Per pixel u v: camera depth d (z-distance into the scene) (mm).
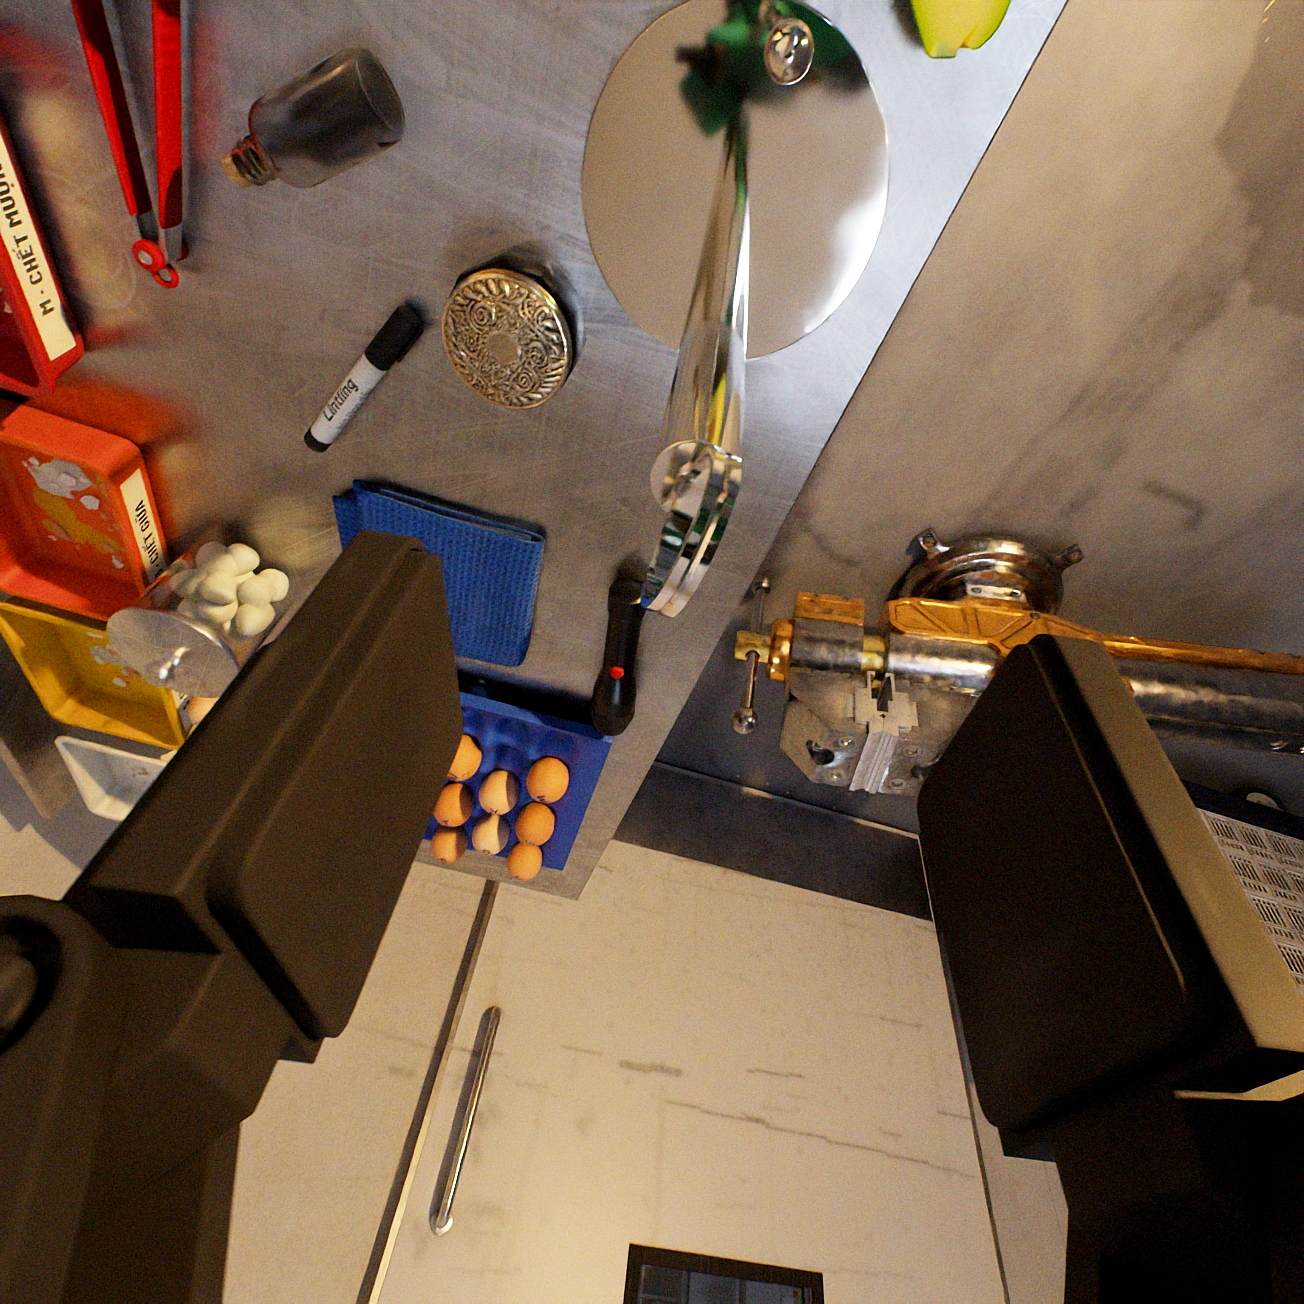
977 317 1212
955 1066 1867
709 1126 1575
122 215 407
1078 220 1098
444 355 448
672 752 2204
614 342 431
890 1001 1933
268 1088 1412
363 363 441
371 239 403
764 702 1989
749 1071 1684
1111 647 1385
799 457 475
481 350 390
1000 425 1345
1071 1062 52
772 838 2173
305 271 419
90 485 547
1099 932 51
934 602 1469
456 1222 1323
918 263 385
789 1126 1631
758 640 1468
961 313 1210
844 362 426
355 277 419
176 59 344
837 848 2231
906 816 2334
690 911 1917
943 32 298
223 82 357
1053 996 55
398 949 1666
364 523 537
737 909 1968
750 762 2201
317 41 342
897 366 1284
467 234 396
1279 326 1177
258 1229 1273
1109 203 1078
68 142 383
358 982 63
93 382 487
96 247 422
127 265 427
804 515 1532
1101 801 53
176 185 382
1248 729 1315
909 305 1209
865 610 1709
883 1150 1664
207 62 352
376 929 65
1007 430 1350
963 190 359
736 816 2184
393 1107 1459
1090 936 52
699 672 637
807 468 480
